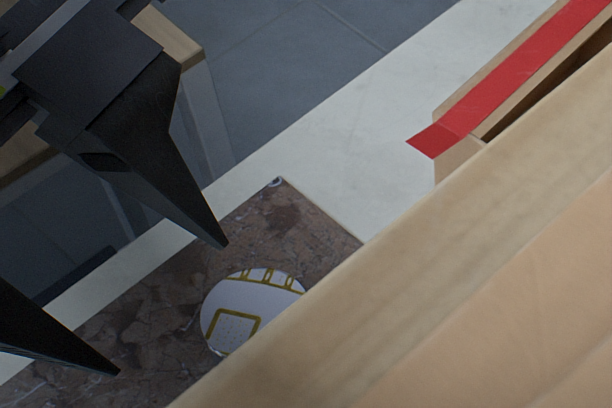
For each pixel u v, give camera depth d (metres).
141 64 0.412
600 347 0.117
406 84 0.903
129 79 0.408
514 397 0.154
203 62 0.984
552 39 0.802
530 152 0.222
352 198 0.843
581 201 0.172
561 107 0.228
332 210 0.837
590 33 0.807
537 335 0.159
